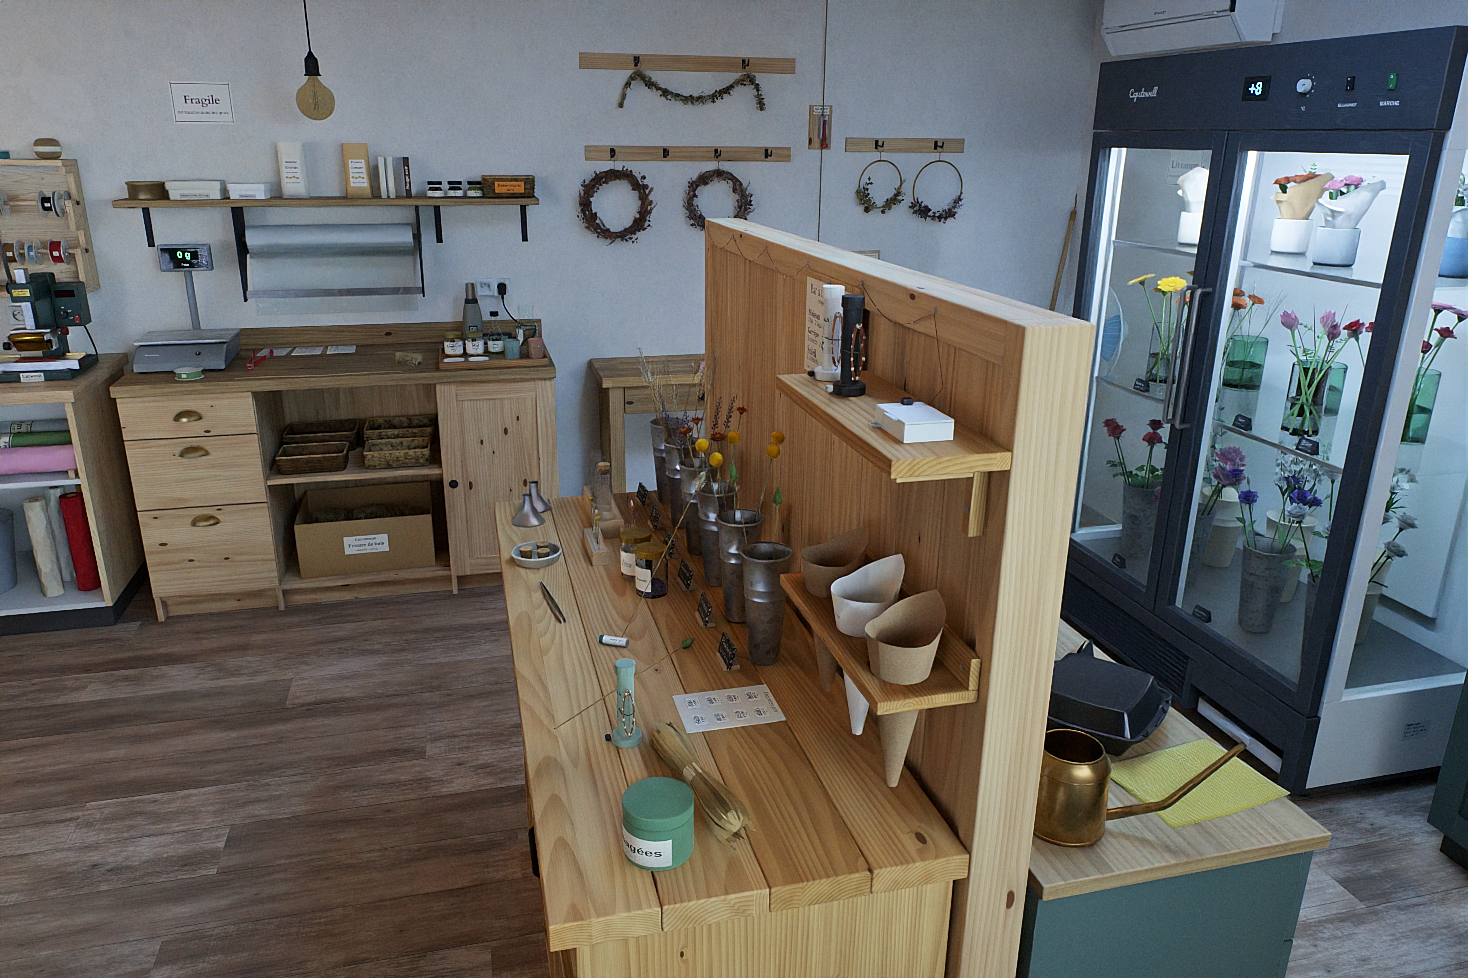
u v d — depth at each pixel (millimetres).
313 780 2914
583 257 4377
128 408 3567
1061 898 1310
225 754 3031
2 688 3375
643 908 1144
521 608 1861
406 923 2391
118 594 3808
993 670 1156
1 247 3511
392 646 3676
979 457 1065
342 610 3948
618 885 1178
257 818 2751
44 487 3802
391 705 3298
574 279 4396
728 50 4261
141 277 3982
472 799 2838
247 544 3814
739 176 4435
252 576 3855
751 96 4342
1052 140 4741
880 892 1218
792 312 1789
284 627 3808
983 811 1218
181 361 3700
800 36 4316
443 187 4152
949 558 1264
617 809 1311
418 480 4485
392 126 4036
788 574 1492
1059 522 1116
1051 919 1318
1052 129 4724
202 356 3730
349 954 2300
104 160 3830
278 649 3647
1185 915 1379
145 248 3954
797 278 1712
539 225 4291
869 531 1514
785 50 4318
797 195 4524
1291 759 2785
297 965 2268
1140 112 3194
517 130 4155
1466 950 2343
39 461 3578
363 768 2971
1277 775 2981
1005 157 4710
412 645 3684
